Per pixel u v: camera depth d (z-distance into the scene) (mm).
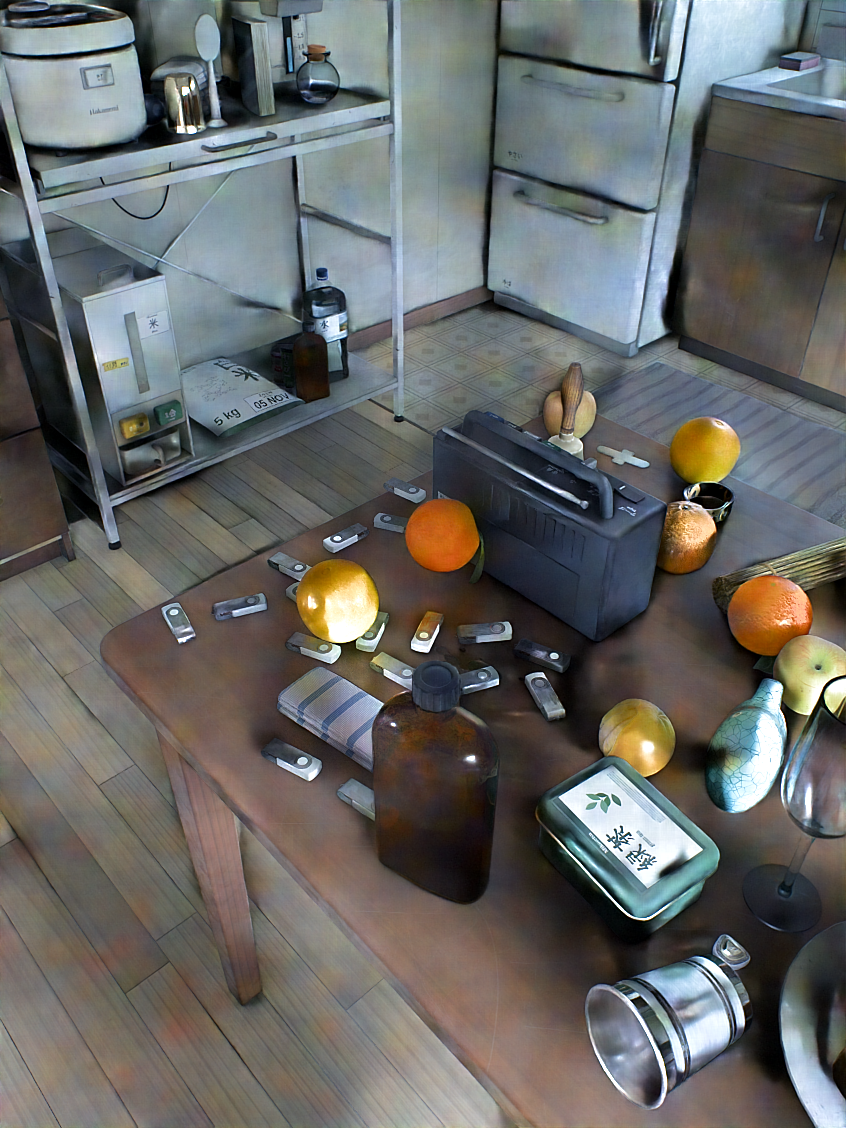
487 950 686
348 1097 1263
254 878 1525
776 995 660
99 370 1984
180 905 1487
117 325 1964
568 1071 620
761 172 2544
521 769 818
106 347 1970
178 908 1482
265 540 2244
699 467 1123
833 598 999
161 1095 1264
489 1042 634
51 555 2176
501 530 971
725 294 2779
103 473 2217
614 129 2654
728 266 2734
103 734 1766
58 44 1646
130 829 1599
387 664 905
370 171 2771
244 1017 1347
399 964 678
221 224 2518
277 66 2112
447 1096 1264
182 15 2195
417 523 963
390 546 1070
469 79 2863
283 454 2551
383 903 716
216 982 1388
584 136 2738
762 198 2572
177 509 2345
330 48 2495
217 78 2046
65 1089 1270
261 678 904
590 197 2825
